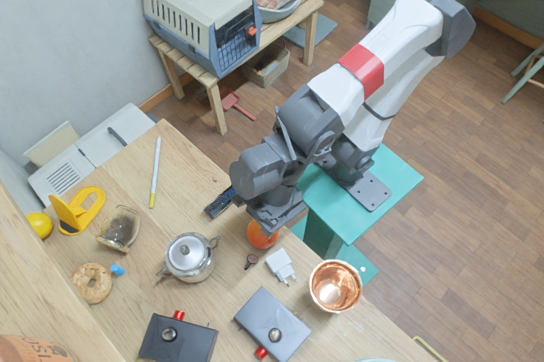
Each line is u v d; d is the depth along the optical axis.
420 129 1.870
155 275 0.749
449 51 0.507
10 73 1.279
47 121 1.534
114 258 0.766
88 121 1.708
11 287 0.304
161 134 0.910
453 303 1.472
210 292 0.731
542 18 2.018
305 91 0.476
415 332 1.425
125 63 1.654
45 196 1.282
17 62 1.273
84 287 0.717
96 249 0.776
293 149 0.503
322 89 0.468
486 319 1.436
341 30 2.213
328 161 0.808
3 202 0.343
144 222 0.803
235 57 1.560
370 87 0.476
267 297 0.684
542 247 1.568
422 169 1.762
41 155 1.482
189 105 1.966
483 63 2.083
